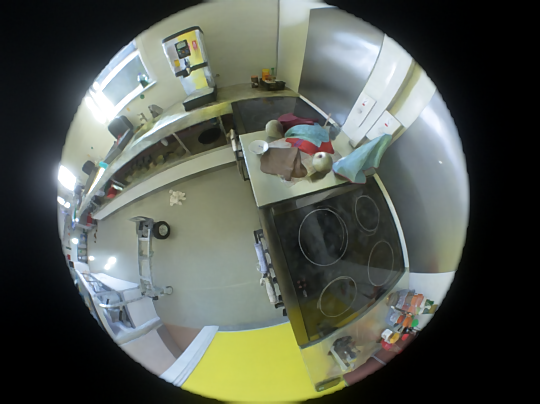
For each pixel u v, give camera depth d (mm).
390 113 170
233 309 821
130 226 1134
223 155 1236
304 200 322
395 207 278
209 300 849
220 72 649
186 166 1172
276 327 650
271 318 779
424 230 137
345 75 251
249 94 647
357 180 340
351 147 408
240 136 425
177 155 1079
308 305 208
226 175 1422
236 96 640
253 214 1218
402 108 122
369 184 346
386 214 292
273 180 338
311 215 305
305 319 191
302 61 410
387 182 302
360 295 197
